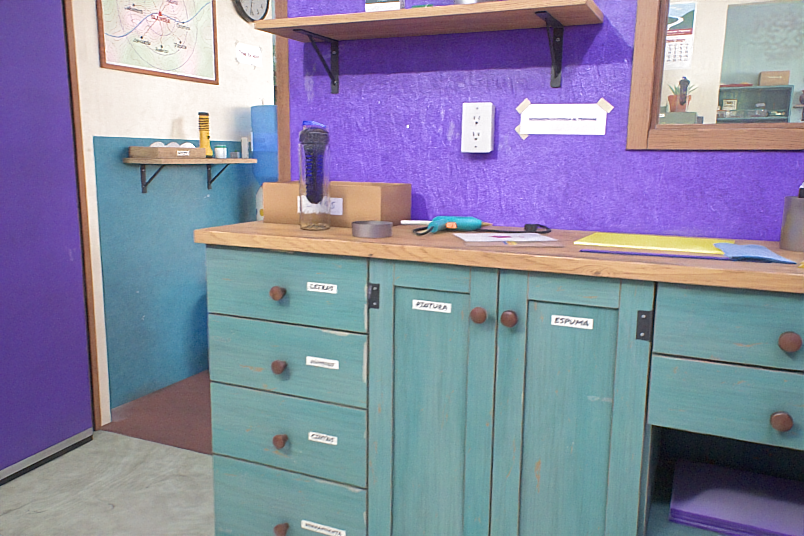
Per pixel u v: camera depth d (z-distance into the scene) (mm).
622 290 1185
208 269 1560
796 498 1390
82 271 2442
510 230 1604
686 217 1542
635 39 1520
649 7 1499
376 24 1592
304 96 1901
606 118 1580
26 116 2120
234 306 1545
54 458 2310
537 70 1628
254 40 3394
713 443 1567
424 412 1392
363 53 1808
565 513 1299
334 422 1479
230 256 1528
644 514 1248
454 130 1736
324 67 1801
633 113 1544
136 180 2775
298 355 1492
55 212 2242
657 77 1541
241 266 1519
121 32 2645
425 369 1376
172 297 3015
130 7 2675
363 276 1394
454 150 1744
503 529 1349
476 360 1318
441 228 1526
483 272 1285
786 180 1452
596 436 1251
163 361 2998
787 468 1512
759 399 1122
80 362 2385
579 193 1630
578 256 1206
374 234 1425
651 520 1350
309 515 1545
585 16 1477
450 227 1536
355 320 1418
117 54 2635
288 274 1470
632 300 1181
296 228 1586
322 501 1524
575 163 1624
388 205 1616
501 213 1717
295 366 1500
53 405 2293
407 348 1386
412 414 1405
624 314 1190
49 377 2269
